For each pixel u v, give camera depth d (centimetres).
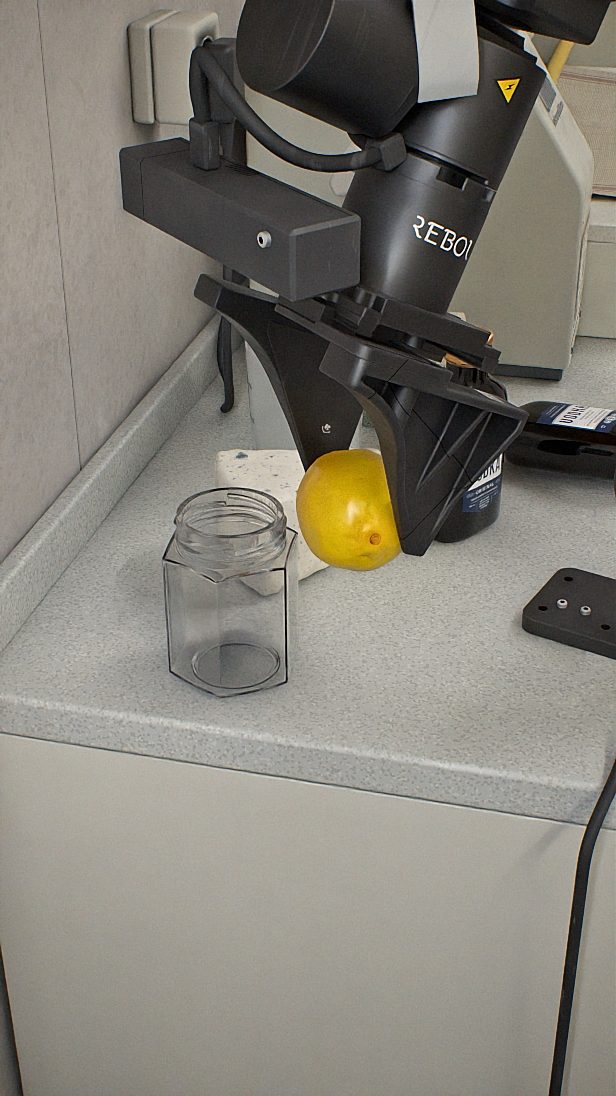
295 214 48.8
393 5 50.8
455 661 82.2
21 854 85.3
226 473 88.3
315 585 89.6
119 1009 90.0
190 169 53.4
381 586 89.5
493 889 77.5
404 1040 85.0
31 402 86.6
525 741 75.6
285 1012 86.4
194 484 101.8
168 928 85.3
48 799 82.5
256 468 88.7
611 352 123.5
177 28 93.6
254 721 77.2
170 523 96.8
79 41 87.2
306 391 63.7
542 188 109.9
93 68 89.9
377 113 52.5
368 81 51.1
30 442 87.2
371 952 82.1
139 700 78.9
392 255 55.8
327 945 82.7
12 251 81.5
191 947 85.6
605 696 79.1
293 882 80.9
